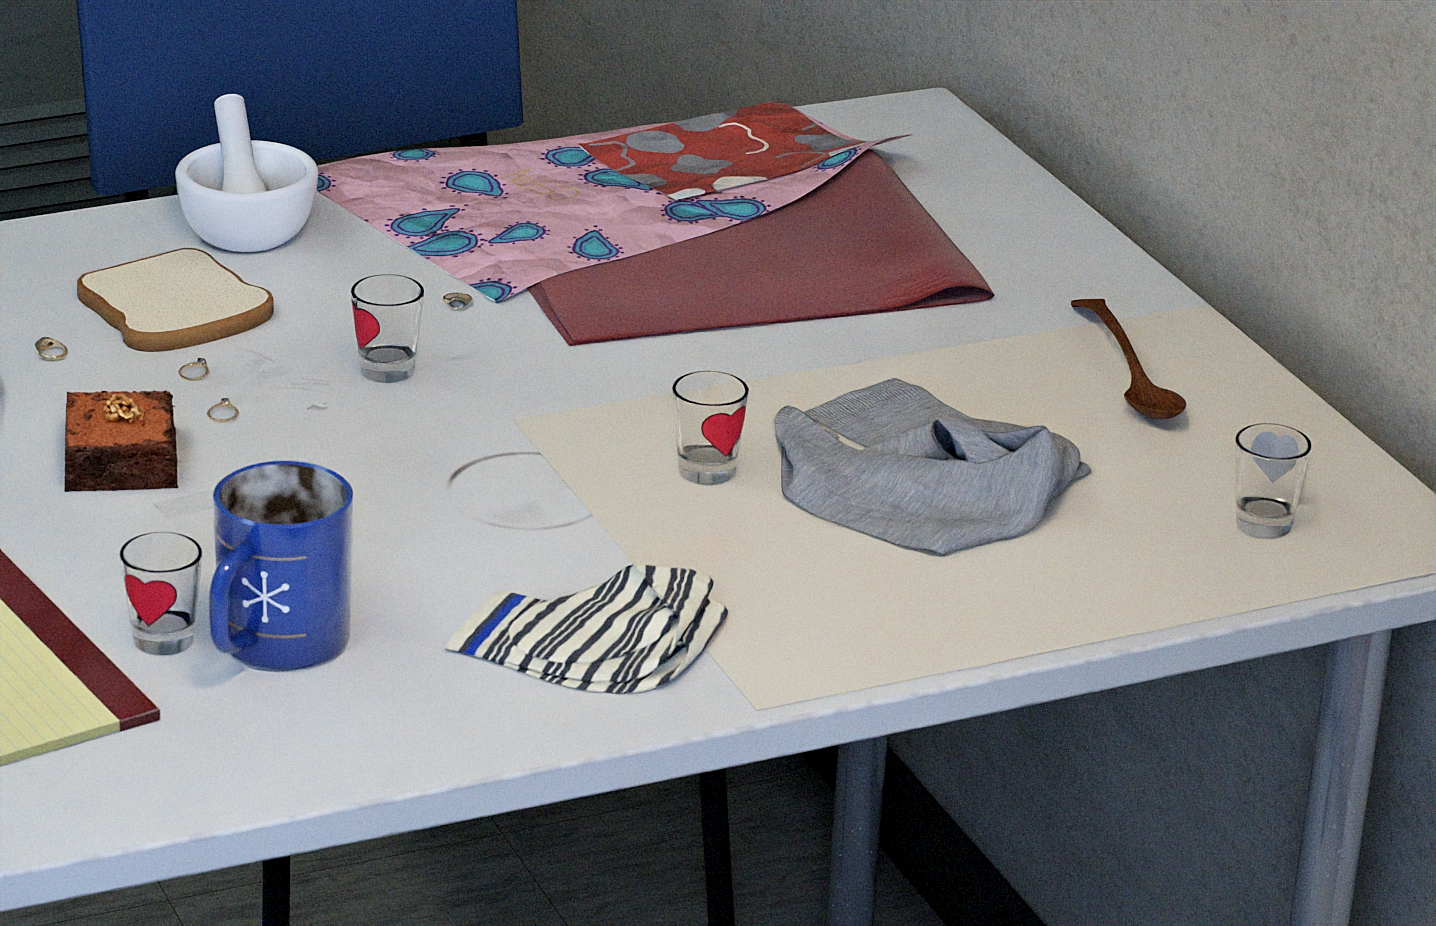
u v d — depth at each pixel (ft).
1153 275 9.192
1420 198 8.351
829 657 7.661
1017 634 7.749
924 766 11.177
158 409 8.289
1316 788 8.387
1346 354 8.738
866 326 8.923
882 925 11.177
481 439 8.417
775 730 7.468
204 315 8.808
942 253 9.106
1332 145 8.647
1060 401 8.616
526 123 13.298
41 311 8.909
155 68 10.533
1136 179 9.501
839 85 10.974
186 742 7.357
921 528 8.074
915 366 8.747
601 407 8.546
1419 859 8.777
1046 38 9.806
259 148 9.317
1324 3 8.577
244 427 8.443
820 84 11.089
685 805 11.698
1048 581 7.932
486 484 8.245
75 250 9.189
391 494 8.200
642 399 8.582
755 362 8.756
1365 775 8.351
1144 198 9.480
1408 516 8.197
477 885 11.315
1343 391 8.775
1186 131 9.238
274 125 10.722
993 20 10.054
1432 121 8.257
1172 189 9.346
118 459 8.163
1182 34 9.178
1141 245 9.532
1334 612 7.873
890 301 8.996
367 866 11.387
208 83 10.608
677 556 7.991
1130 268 9.221
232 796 7.202
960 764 10.955
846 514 8.140
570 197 9.421
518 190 9.476
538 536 8.059
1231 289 9.165
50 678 7.497
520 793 7.311
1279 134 8.849
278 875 10.193
